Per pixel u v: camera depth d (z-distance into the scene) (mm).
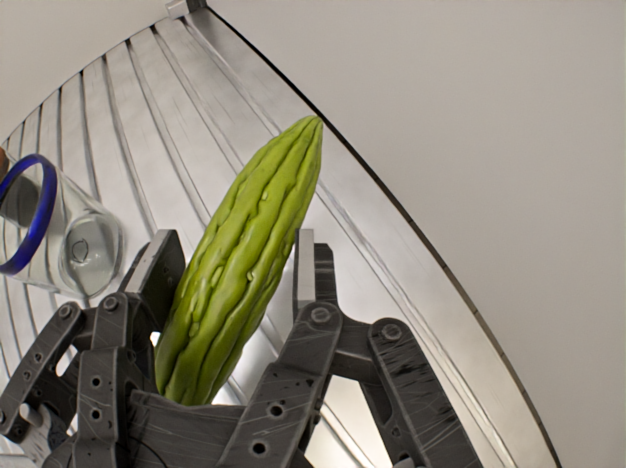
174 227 234
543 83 77
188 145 261
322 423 184
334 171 248
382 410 76
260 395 57
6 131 289
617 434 76
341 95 219
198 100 297
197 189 245
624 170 59
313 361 70
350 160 251
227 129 266
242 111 273
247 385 194
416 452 52
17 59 217
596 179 74
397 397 61
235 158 269
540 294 134
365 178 245
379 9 126
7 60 201
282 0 194
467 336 201
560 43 59
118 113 285
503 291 167
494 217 145
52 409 59
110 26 305
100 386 53
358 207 237
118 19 304
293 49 237
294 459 51
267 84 285
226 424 56
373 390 82
